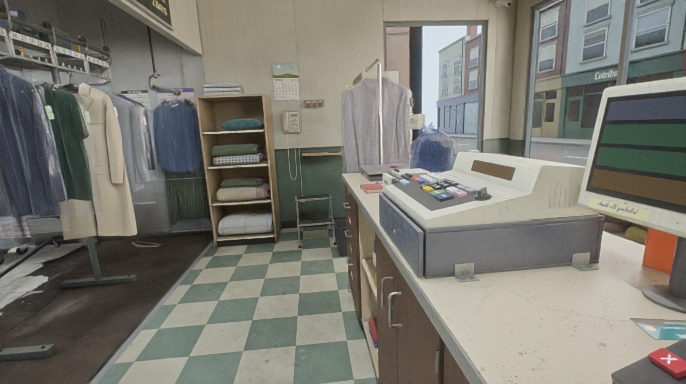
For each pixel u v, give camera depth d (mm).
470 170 962
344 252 3127
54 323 2203
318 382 1598
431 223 684
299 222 3490
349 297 2381
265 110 3302
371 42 3756
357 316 2139
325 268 2888
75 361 1818
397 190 974
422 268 697
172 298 2476
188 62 3608
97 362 1803
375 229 1123
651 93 545
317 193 4051
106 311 2329
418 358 755
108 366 1765
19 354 1833
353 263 2031
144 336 2021
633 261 737
